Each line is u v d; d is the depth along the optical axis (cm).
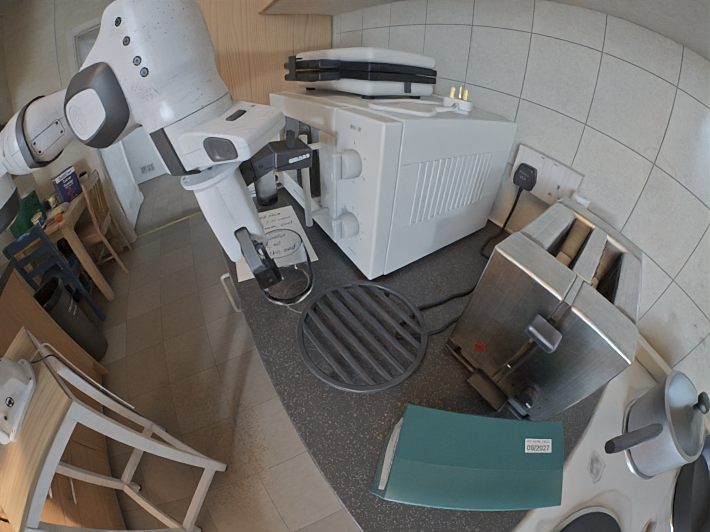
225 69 69.5
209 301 149.9
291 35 72.8
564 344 17.6
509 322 22.8
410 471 13.1
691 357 18.4
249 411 103.2
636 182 26.2
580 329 15.9
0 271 36.7
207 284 160.3
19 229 69.0
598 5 14.4
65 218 94.2
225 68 69.2
